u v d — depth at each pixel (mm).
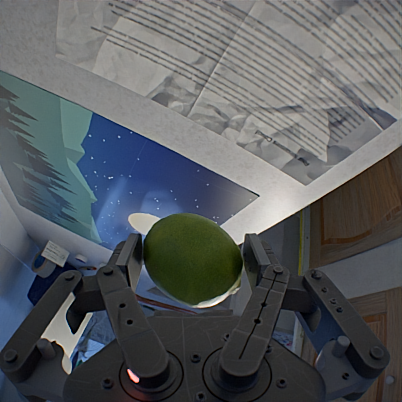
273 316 79
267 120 205
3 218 599
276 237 1476
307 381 59
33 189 461
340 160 216
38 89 231
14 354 58
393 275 732
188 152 265
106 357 67
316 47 142
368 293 801
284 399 54
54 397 57
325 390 57
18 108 263
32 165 377
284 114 195
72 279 101
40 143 316
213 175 284
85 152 308
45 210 544
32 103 251
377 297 737
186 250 130
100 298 105
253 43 153
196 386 60
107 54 184
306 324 102
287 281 104
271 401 54
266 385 59
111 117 247
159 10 146
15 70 212
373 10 107
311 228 1290
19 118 279
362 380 60
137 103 224
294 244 1545
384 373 561
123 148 284
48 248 788
